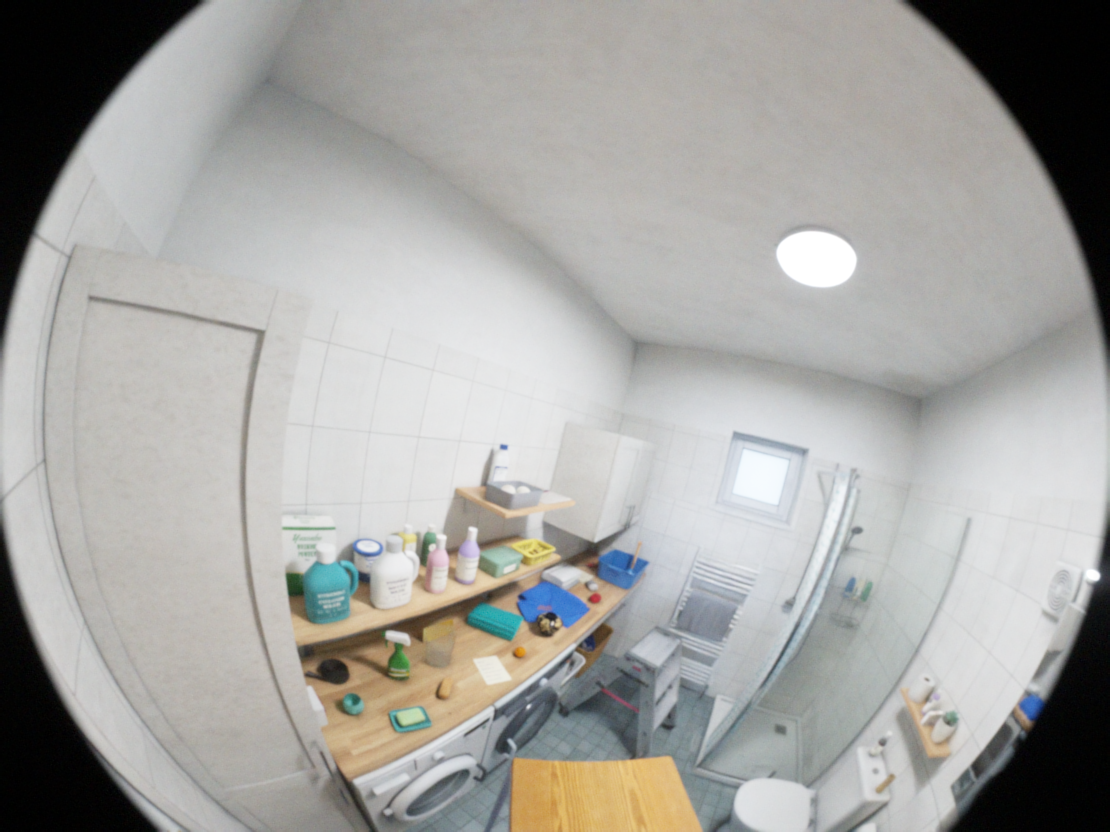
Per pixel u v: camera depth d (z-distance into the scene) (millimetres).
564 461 1878
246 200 410
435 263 981
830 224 582
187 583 219
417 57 335
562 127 596
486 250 1142
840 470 1617
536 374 1590
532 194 944
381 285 848
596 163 725
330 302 731
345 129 527
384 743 550
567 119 563
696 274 1228
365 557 882
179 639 183
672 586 2209
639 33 256
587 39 296
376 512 1006
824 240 620
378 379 924
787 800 506
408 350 989
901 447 1344
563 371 1777
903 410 1344
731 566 1986
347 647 883
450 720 732
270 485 340
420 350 1027
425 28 248
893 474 1370
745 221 770
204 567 249
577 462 1830
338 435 846
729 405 2122
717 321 1648
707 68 297
